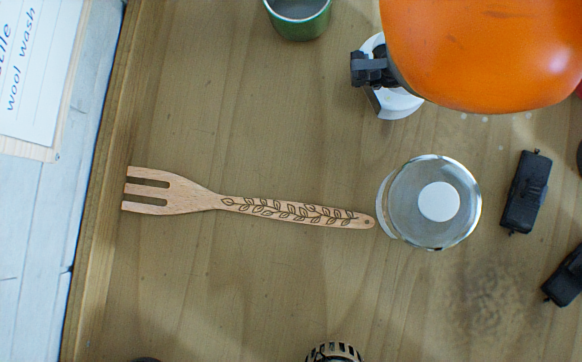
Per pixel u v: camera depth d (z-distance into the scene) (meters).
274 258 0.845
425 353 0.830
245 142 0.853
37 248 0.664
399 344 0.832
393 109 0.762
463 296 0.831
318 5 0.849
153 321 0.850
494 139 0.837
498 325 0.826
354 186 0.844
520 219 0.799
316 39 0.854
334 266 0.841
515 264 0.829
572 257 0.803
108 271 0.843
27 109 0.562
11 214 0.591
